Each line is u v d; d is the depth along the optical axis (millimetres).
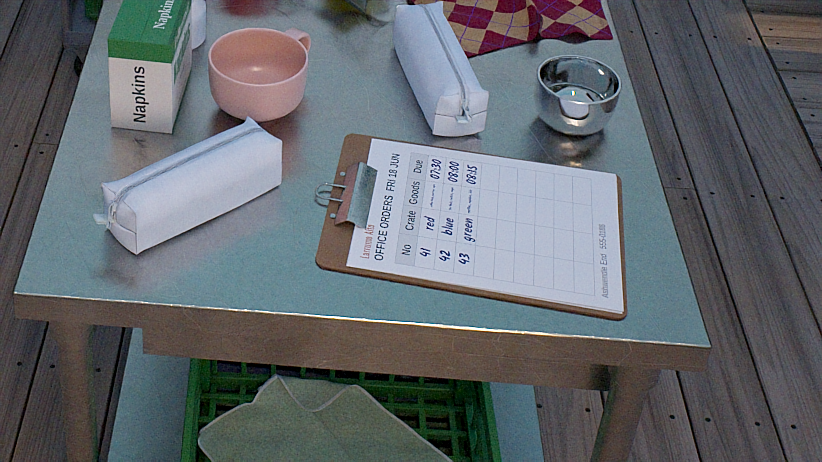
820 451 2174
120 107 1512
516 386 1985
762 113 2961
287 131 1527
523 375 1420
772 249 2585
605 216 1400
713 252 2576
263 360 1448
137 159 1482
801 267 2542
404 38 1615
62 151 1493
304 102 1575
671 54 3159
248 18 1731
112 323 1314
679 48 3181
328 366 1443
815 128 2916
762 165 2805
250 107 1495
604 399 2266
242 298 1299
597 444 1411
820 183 2756
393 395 1944
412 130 1530
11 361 2326
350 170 1457
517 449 1886
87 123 1537
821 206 2694
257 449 1857
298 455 1850
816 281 2510
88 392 1435
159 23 1487
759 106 2984
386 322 1276
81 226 1386
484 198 1423
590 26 1718
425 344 1287
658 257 1353
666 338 1258
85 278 1321
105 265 1337
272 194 1432
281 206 1416
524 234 1375
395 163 1472
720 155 2833
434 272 1326
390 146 1498
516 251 1353
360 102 1576
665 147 2854
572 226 1386
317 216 1403
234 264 1340
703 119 2941
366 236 1370
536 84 1521
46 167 2781
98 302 1299
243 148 1394
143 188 1333
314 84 1607
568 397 2267
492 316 1281
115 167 1469
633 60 3135
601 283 1315
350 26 1717
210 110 1560
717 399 2265
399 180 1447
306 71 1516
